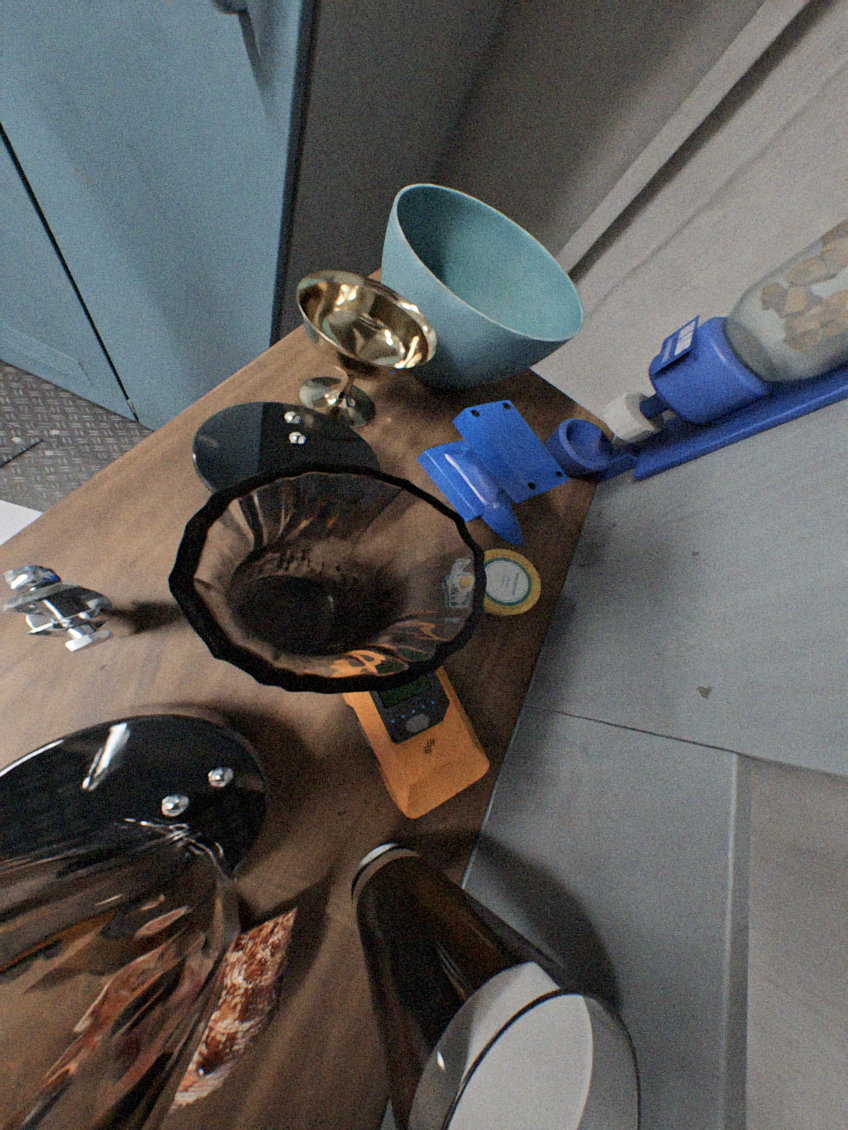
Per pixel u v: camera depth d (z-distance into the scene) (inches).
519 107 22.61
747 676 7.98
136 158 14.82
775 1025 10.78
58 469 35.68
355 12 11.47
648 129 21.91
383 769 9.40
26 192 17.58
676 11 18.30
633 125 21.94
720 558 10.34
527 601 11.61
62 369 31.14
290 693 9.70
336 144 14.76
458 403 15.69
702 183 23.23
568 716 11.01
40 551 8.33
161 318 22.43
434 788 9.67
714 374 11.06
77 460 36.56
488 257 13.86
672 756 8.15
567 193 25.49
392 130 17.31
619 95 21.11
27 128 15.01
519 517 15.30
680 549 11.67
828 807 12.60
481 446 11.22
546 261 13.46
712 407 11.98
